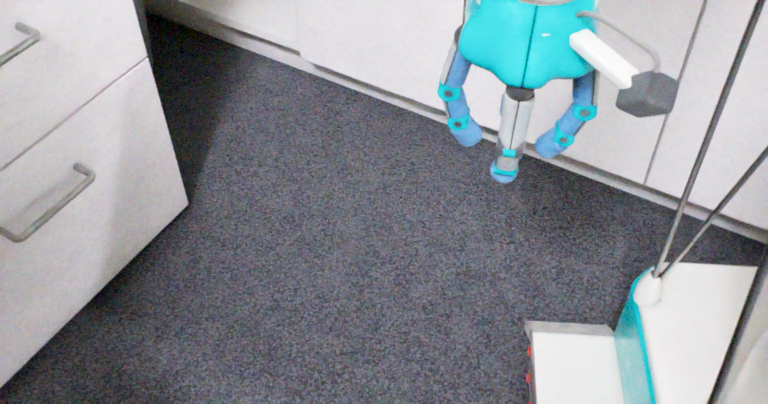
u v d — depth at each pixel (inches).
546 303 45.57
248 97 59.18
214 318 45.47
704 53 39.43
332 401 41.63
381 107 57.97
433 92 51.38
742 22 37.39
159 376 42.94
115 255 46.40
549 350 37.37
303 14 53.28
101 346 44.37
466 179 52.65
